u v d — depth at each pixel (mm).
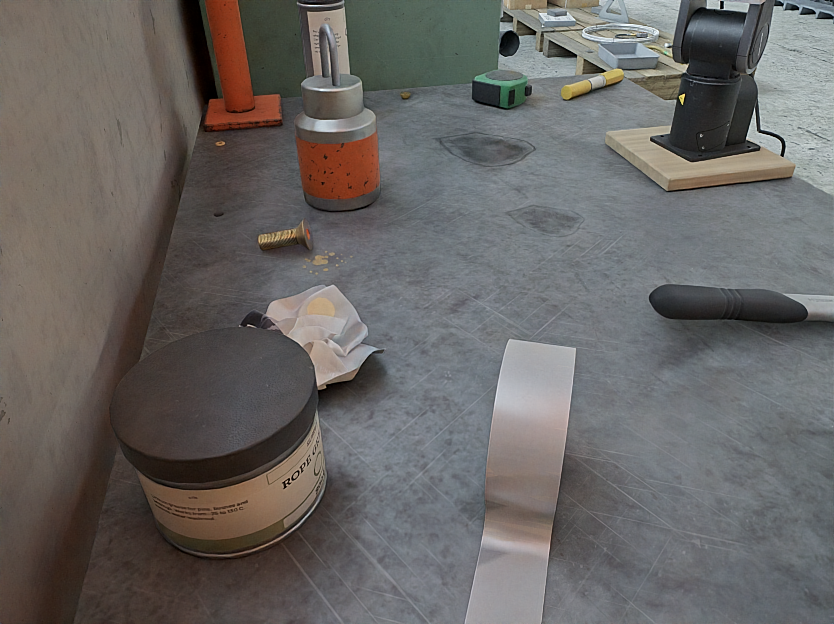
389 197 715
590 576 330
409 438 413
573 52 4028
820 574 329
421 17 1199
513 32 4426
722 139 746
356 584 329
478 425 421
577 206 687
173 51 1032
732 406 431
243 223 670
